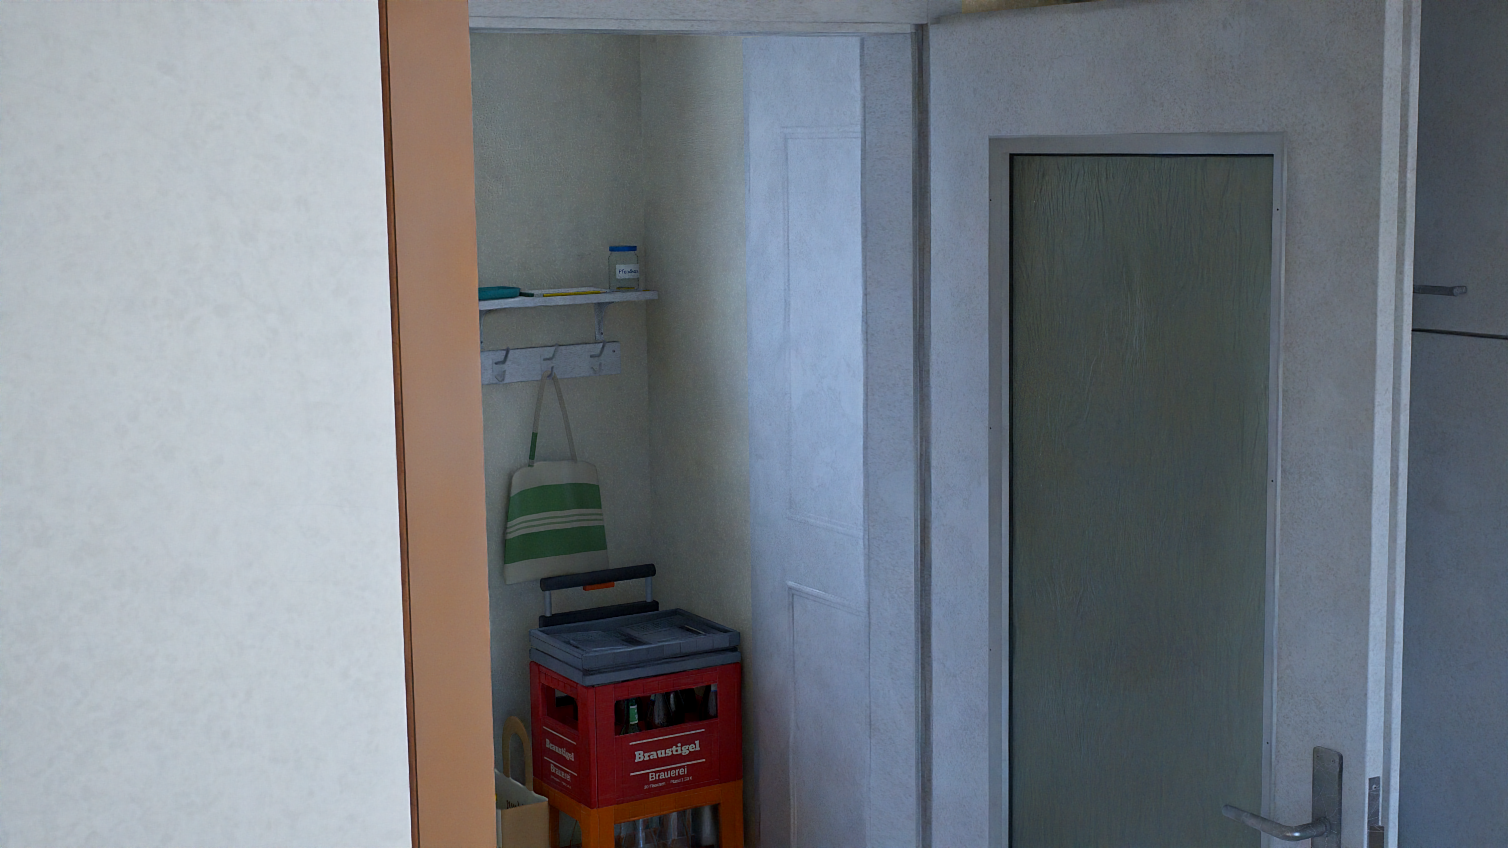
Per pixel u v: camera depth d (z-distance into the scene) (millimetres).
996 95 2823
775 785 4854
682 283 5073
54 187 405
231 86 421
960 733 3021
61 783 419
